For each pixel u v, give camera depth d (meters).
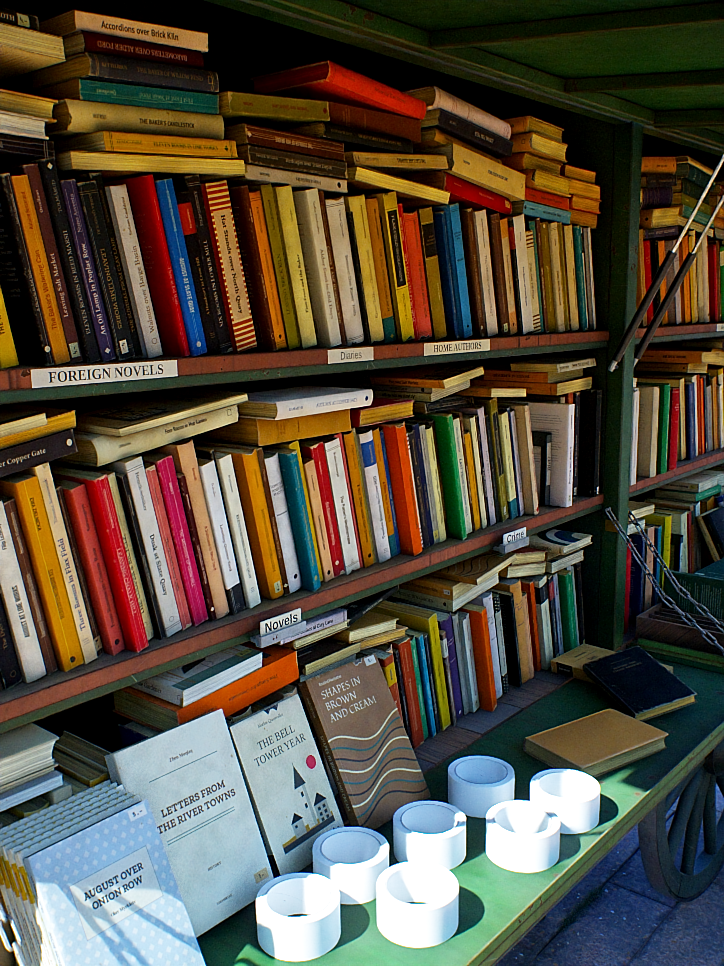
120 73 1.042
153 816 1.138
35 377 0.981
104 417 1.144
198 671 1.281
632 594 2.244
